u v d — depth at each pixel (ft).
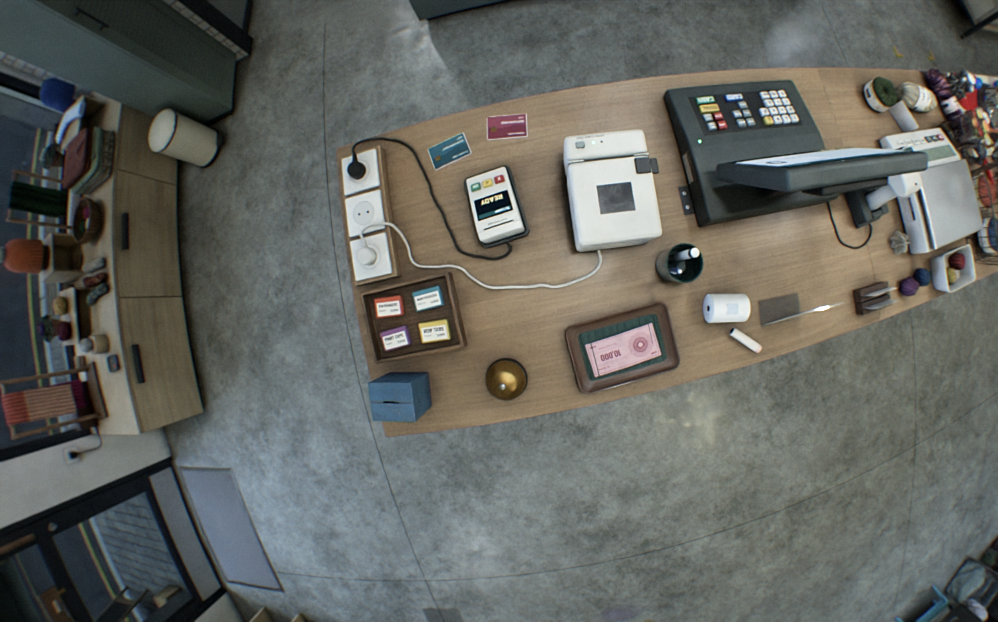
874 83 2.251
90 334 3.618
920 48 5.511
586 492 5.202
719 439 5.233
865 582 5.103
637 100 2.403
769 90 2.280
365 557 5.134
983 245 2.265
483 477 5.206
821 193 1.462
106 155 3.558
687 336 2.349
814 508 5.182
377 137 2.339
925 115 2.420
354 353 5.265
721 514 5.186
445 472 5.206
